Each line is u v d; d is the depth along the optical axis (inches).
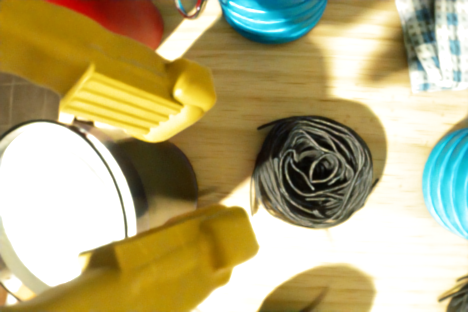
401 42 7.12
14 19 2.10
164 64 3.45
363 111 7.31
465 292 6.61
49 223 4.59
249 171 7.79
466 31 6.07
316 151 6.86
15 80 43.78
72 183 4.52
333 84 7.43
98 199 4.44
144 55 3.26
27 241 4.69
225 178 7.89
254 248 2.99
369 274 7.26
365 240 7.29
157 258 2.39
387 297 7.17
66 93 2.93
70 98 2.82
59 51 2.44
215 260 2.80
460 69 6.11
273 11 5.63
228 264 2.75
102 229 4.43
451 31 6.10
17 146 4.72
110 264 2.18
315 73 7.50
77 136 4.49
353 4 7.32
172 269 2.47
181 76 3.27
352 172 6.58
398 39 7.13
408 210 7.11
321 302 7.47
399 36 7.13
